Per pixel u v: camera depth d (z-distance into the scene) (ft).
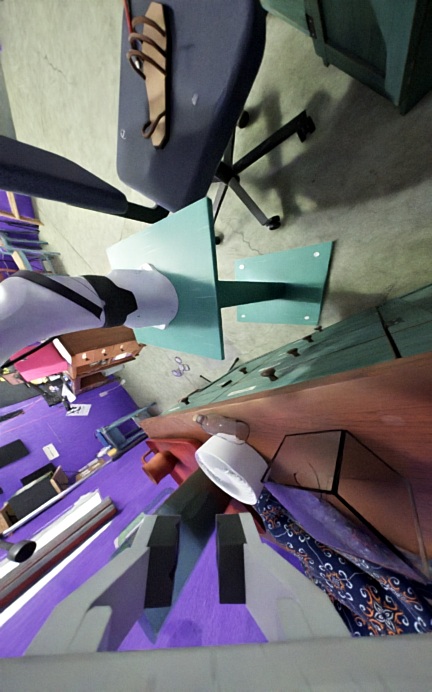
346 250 2.231
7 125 5.978
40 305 0.716
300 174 2.188
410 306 1.220
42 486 5.002
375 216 1.969
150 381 8.020
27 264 7.338
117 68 2.978
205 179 1.596
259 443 0.887
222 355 1.168
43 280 0.733
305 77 1.854
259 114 2.181
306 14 1.382
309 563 0.747
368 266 2.172
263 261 2.842
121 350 5.495
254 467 0.851
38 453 7.731
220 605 1.168
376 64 1.365
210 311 1.055
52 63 3.747
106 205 1.385
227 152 2.209
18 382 7.065
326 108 1.857
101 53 3.032
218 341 1.122
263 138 2.252
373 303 2.291
